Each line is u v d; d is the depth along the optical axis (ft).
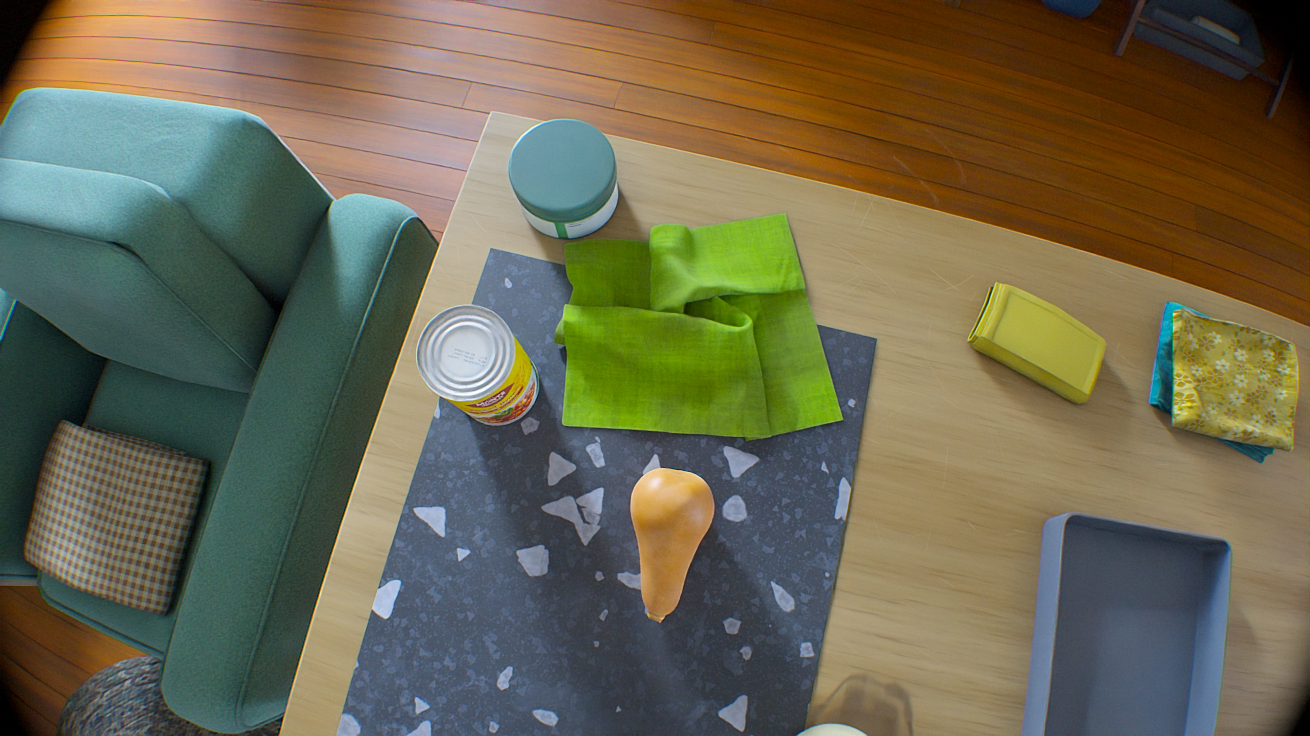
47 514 2.587
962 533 1.756
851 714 1.638
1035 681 1.613
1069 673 1.649
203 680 2.058
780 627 1.690
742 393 1.801
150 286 1.926
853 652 1.679
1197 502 1.776
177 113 2.012
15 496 2.575
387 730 1.616
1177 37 4.867
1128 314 1.921
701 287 1.816
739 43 5.052
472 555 1.730
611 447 1.804
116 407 2.841
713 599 1.707
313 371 2.332
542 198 1.792
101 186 1.802
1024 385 1.861
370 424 2.565
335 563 1.724
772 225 1.976
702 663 1.667
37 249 1.811
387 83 4.948
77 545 2.558
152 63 5.046
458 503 1.764
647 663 1.666
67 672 3.818
